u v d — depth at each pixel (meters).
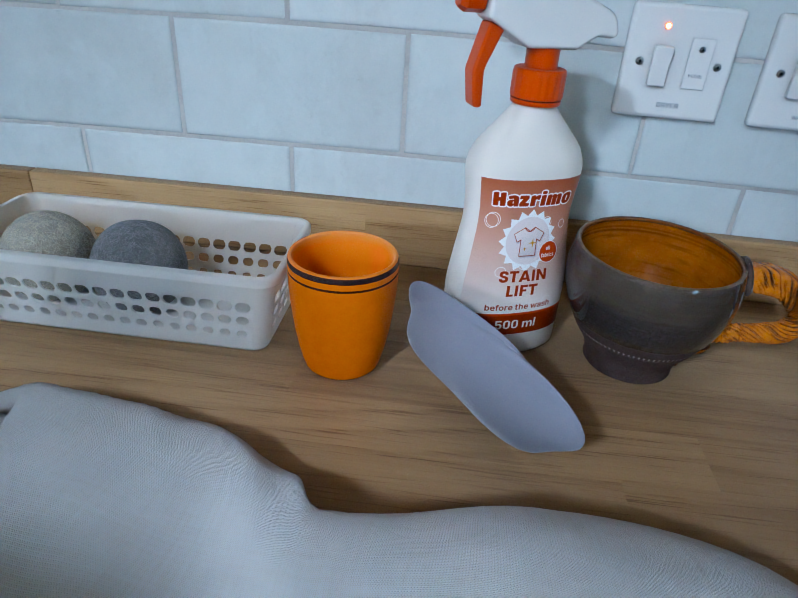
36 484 0.274
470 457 0.354
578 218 0.541
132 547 0.261
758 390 0.429
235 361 0.421
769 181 0.505
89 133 0.553
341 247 0.424
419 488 0.331
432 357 0.399
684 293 0.358
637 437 0.378
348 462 0.345
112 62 0.517
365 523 0.251
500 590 0.204
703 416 0.400
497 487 0.335
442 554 0.221
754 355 0.469
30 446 0.292
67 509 0.267
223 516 0.277
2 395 0.350
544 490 0.335
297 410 0.381
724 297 0.363
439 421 0.380
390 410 0.386
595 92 0.486
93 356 0.416
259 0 0.480
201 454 0.309
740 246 0.520
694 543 0.262
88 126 0.550
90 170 0.573
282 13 0.483
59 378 0.393
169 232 0.450
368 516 0.260
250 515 0.273
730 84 0.471
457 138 0.517
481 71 0.353
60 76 0.528
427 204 0.551
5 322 0.445
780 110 0.468
